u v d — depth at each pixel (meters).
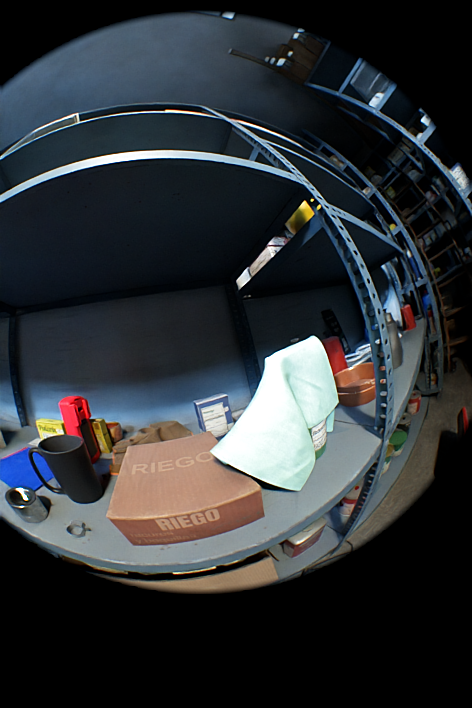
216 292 0.696
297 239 0.330
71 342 0.510
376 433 0.117
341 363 0.451
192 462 0.173
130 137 0.399
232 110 0.875
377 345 0.170
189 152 0.183
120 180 0.206
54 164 0.356
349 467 0.092
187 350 0.596
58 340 0.498
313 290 0.828
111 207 0.253
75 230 0.269
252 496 0.090
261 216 0.365
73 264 0.368
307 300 0.792
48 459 0.099
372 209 0.593
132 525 0.050
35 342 0.464
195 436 0.262
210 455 0.187
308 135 0.900
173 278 0.604
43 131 0.191
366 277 0.172
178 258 0.485
